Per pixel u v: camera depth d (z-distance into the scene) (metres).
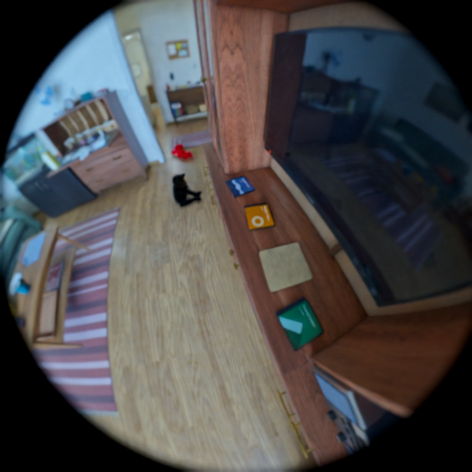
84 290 0.937
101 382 0.565
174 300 0.989
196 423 0.525
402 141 0.167
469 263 0.100
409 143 0.157
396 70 0.123
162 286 1.042
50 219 1.396
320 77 0.259
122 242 1.246
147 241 1.264
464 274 0.107
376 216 0.260
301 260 0.552
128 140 1.312
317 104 0.305
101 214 1.444
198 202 1.542
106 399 0.502
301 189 0.509
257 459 0.388
